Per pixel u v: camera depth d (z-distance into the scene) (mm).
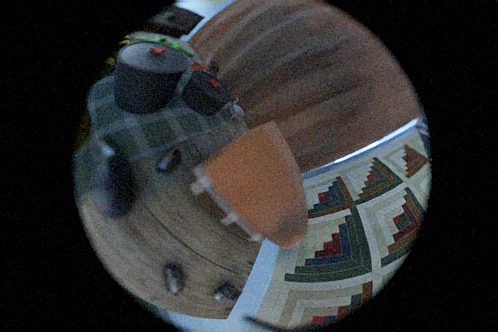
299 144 487
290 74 331
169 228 115
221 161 107
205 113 260
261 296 147
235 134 375
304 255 190
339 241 163
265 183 127
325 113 348
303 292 93
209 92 213
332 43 143
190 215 157
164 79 93
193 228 150
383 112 192
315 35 159
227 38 272
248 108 494
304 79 322
